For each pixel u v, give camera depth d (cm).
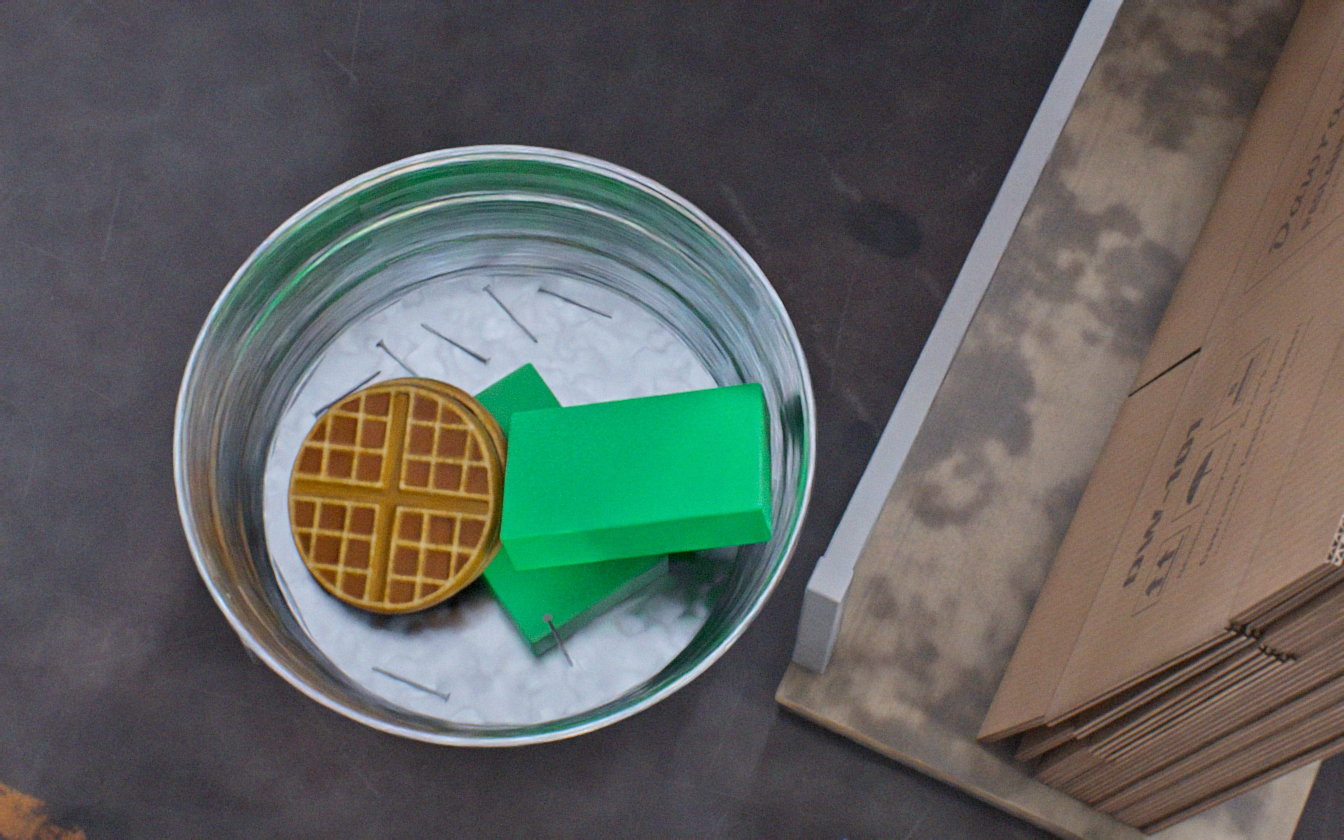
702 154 224.1
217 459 204.1
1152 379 198.9
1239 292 186.6
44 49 226.9
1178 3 216.5
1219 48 215.1
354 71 226.6
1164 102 213.2
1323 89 194.3
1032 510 200.3
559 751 205.1
